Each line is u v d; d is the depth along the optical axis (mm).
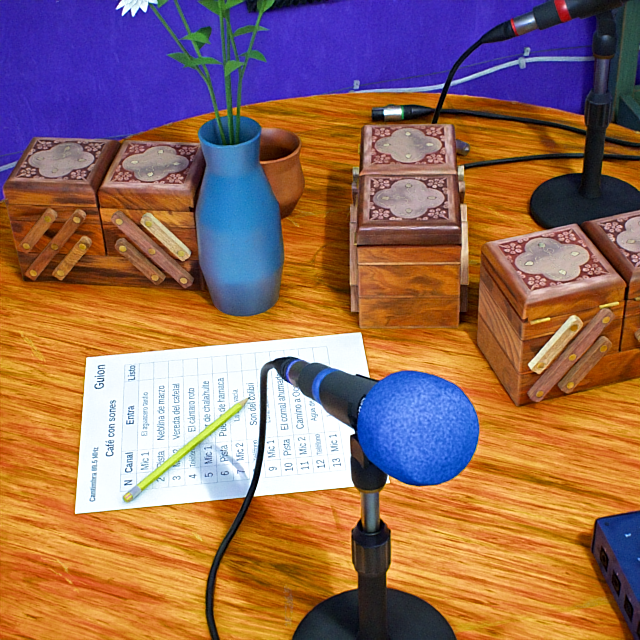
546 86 2312
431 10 2178
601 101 1381
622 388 1241
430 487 1149
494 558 1081
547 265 1188
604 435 1191
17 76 2102
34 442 1217
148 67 2138
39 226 1358
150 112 2189
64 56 2098
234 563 1089
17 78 2104
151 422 1230
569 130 1619
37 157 1379
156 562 1094
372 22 2169
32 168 1365
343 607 1027
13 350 1326
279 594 1061
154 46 2118
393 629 998
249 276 1313
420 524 1115
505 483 1149
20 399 1266
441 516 1121
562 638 1014
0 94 2115
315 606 1036
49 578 1085
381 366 1281
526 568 1071
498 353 1243
